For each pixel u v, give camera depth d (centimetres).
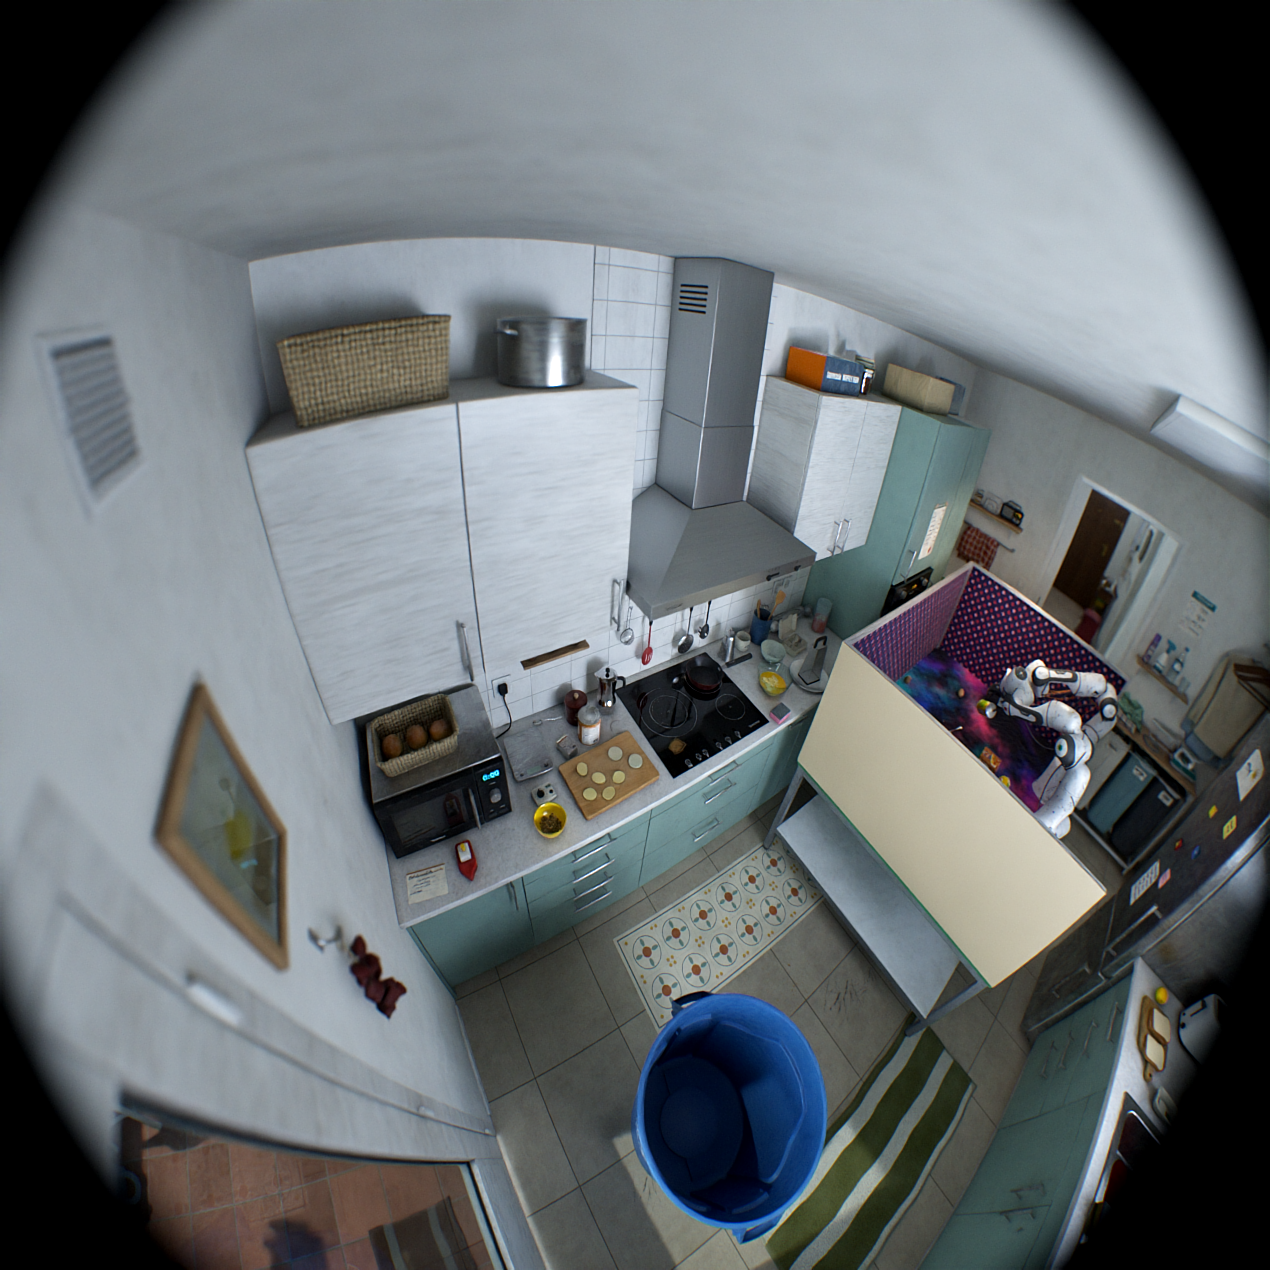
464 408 93.8
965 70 12.6
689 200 57.1
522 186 53.9
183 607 41.5
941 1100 136.3
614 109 28.7
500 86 24.2
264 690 66.1
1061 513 251.5
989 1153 104.6
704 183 47.4
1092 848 226.2
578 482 119.1
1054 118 12.0
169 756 33.0
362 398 83.6
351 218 59.6
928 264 56.0
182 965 25.2
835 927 210.9
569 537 126.0
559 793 167.6
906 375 192.0
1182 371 33.5
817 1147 88.7
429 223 75.5
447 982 165.4
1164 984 84.7
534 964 194.3
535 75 22.9
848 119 22.8
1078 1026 112.1
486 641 127.2
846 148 27.6
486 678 174.0
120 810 23.3
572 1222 113.6
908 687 255.2
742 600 242.8
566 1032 171.7
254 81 15.3
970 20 9.3
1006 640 241.2
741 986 190.1
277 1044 35.2
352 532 92.2
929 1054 153.6
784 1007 181.1
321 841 77.0
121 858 21.9
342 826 95.8
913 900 156.2
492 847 147.8
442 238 96.5
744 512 164.9
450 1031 139.0
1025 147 15.9
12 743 13.3
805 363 165.8
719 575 149.7
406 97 23.6
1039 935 103.1
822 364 158.1
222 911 33.8
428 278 100.0
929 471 183.9
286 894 50.1
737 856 245.5
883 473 205.5
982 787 123.3
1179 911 83.7
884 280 84.4
